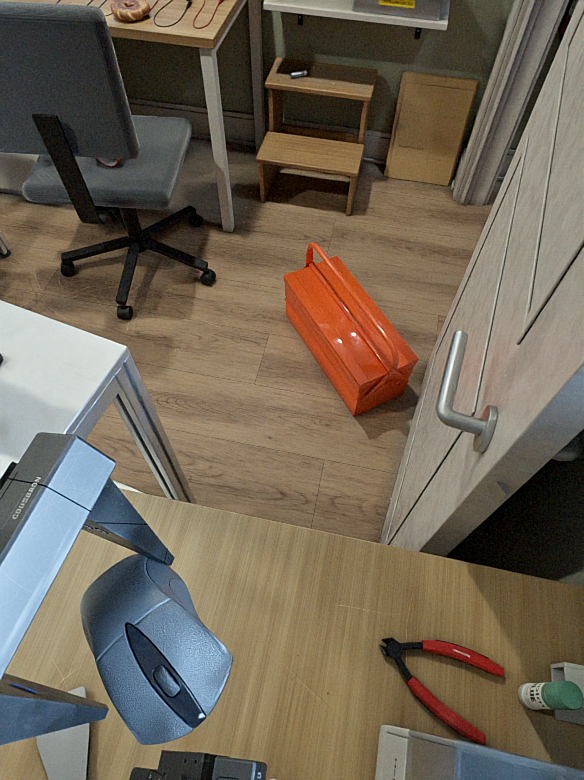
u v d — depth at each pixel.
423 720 0.513
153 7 1.582
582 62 0.656
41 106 1.239
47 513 0.201
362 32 1.984
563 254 0.456
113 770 0.487
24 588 0.193
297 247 2.097
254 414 1.677
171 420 1.660
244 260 2.052
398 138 2.227
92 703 0.281
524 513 0.854
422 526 0.767
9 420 0.640
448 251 2.100
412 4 1.693
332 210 2.223
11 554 0.189
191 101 2.365
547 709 0.520
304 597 0.573
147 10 1.519
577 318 0.365
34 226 2.137
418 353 1.820
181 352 1.805
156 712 0.276
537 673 0.537
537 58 1.745
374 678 0.532
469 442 0.612
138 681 0.276
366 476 1.568
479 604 0.572
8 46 1.127
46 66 1.158
